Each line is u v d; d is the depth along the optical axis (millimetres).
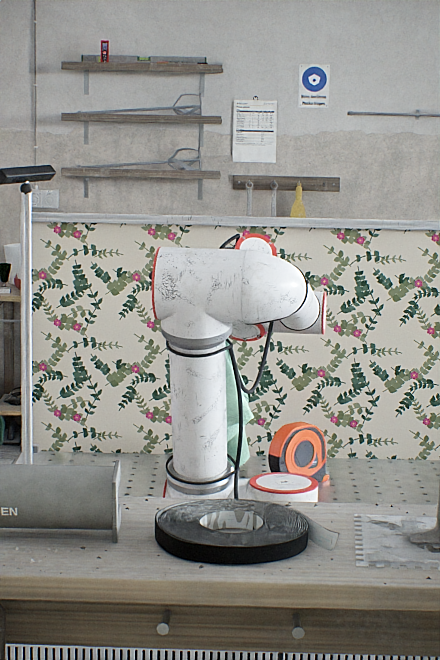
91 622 1226
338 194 6896
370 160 6861
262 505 1195
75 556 1110
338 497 3171
